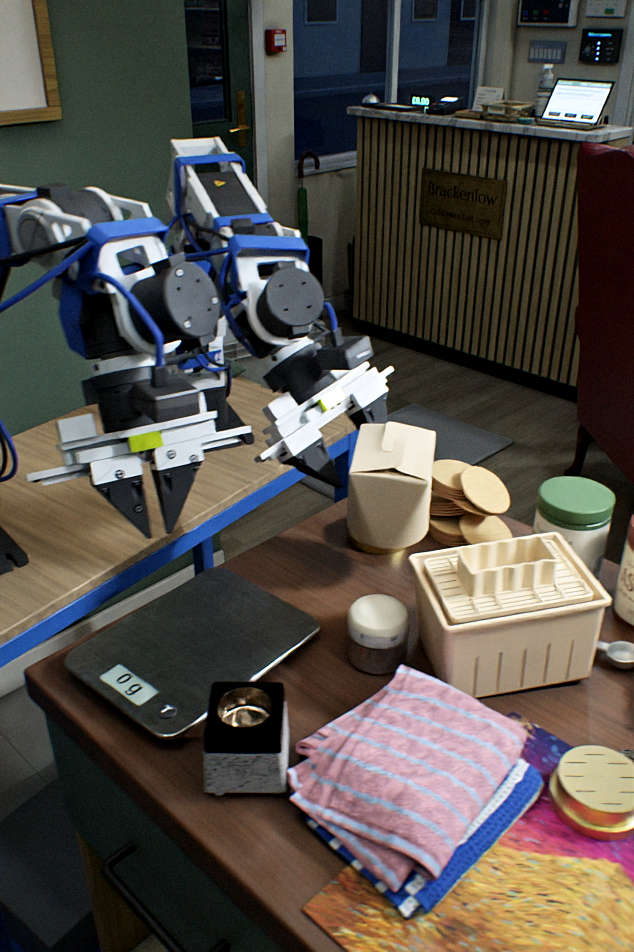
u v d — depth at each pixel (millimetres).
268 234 939
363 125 3896
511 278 3619
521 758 761
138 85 1818
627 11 4512
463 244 3751
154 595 2374
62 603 1002
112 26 1732
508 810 686
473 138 3511
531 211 3461
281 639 878
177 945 733
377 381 974
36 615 975
